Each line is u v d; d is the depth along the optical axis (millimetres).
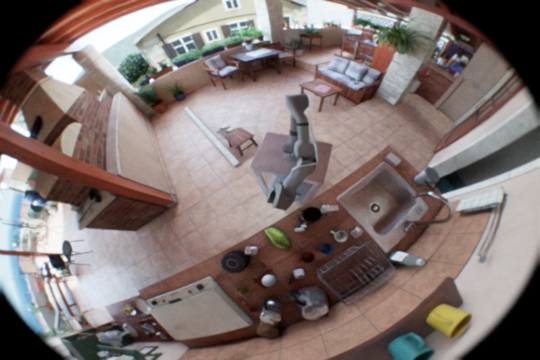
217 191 1838
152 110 3079
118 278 1530
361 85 2011
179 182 1996
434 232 522
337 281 609
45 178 603
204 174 1967
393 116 1945
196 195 1855
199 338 524
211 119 2709
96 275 1563
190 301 588
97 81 1512
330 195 774
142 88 2256
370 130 1889
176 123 2761
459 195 545
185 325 523
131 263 1613
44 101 458
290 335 437
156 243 1689
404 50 918
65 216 2187
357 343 225
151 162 1873
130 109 2194
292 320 550
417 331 120
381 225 792
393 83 1674
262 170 901
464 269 203
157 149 2372
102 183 868
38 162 353
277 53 2383
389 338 135
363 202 883
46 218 2407
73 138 785
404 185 726
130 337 597
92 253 1733
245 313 588
